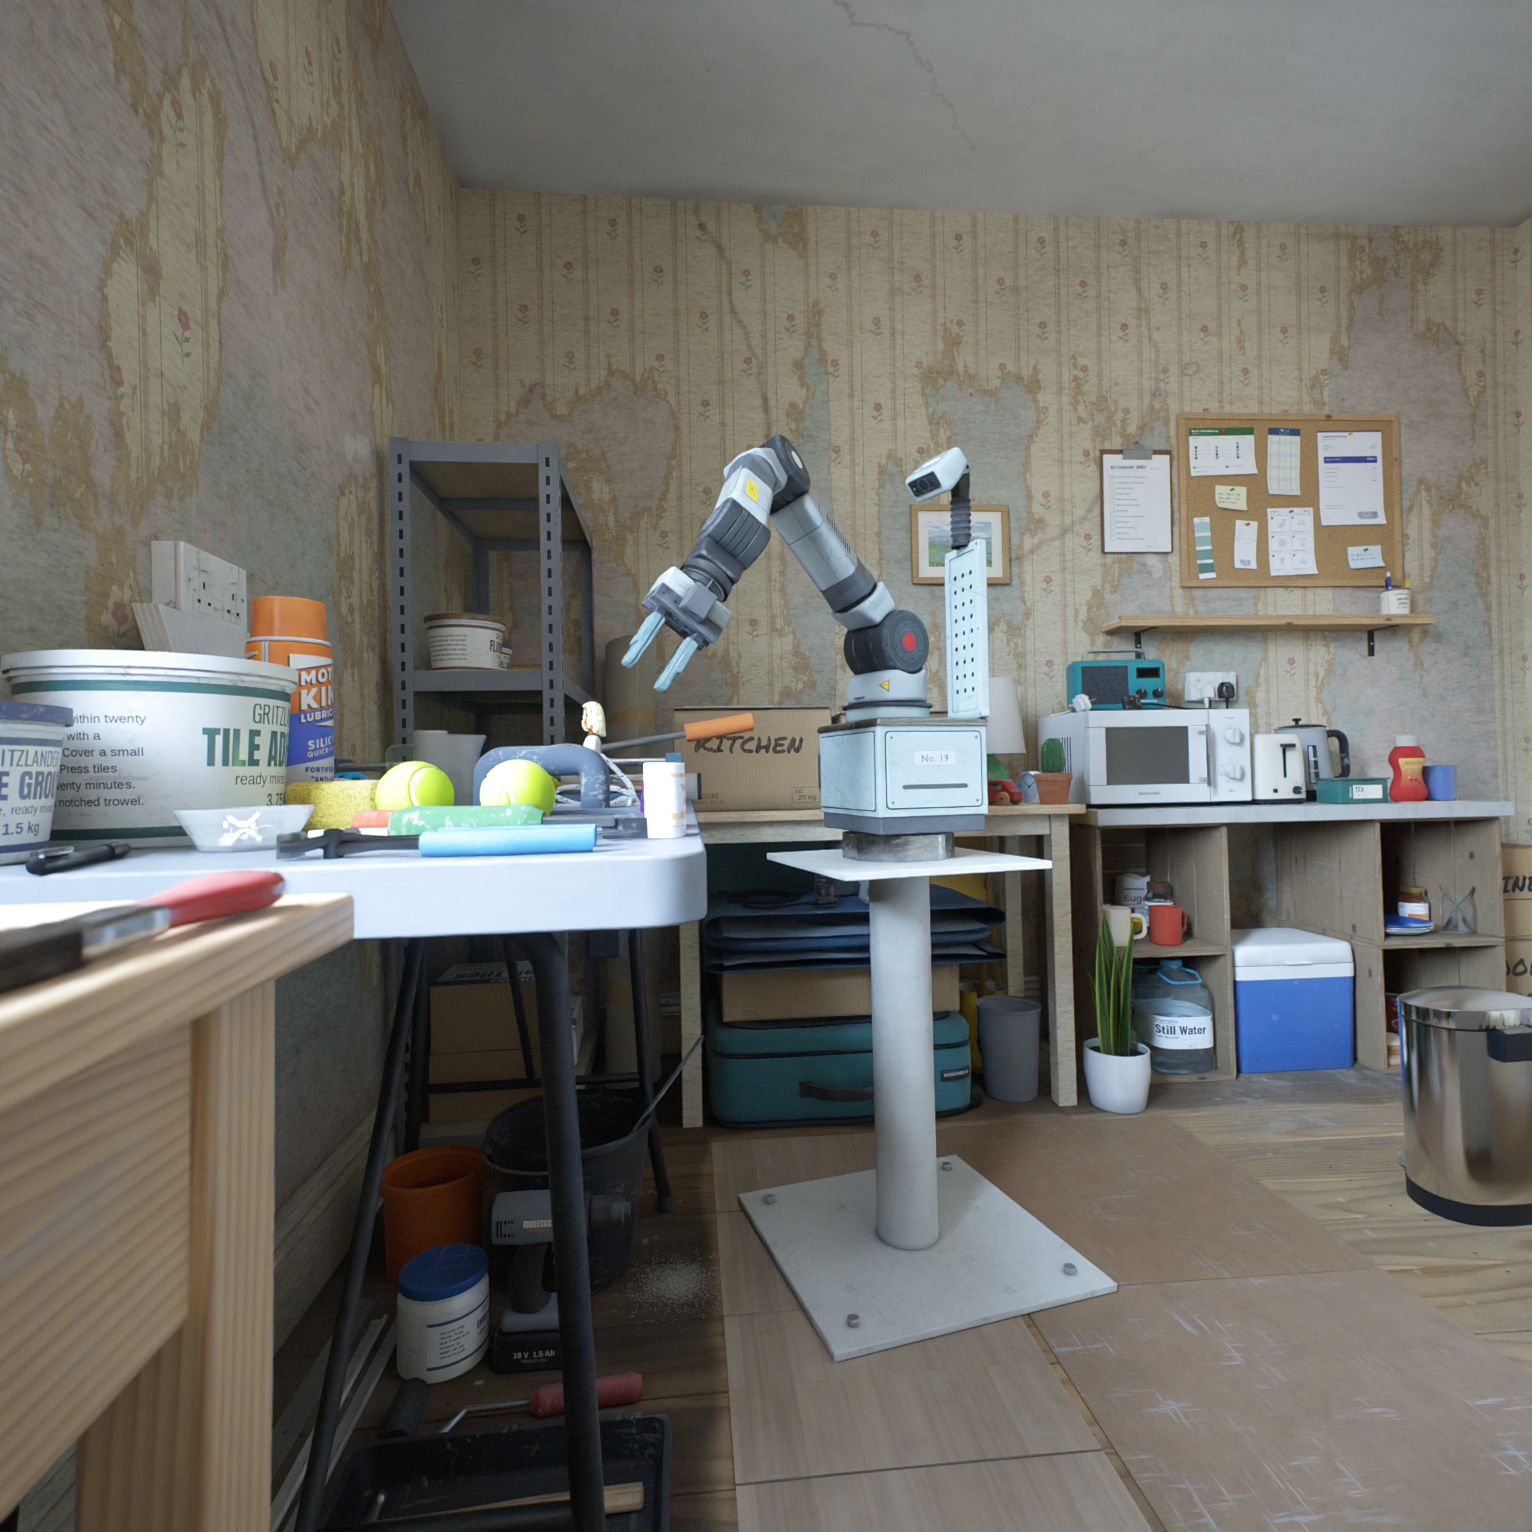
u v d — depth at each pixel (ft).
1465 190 8.750
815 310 8.624
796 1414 3.649
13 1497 0.765
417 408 6.779
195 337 3.700
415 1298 3.911
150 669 2.272
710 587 3.441
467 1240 4.742
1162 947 7.425
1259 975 7.558
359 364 5.572
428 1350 3.892
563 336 8.374
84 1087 0.847
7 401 2.674
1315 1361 3.940
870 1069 6.579
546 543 5.878
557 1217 2.151
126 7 3.330
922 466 4.788
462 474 6.398
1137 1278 4.564
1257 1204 5.312
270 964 1.021
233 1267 1.064
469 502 6.929
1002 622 8.750
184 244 3.644
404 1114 5.713
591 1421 2.157
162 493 3.434
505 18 6.510
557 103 7.306
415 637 6.590
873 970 4.919
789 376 8.585
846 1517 3.157
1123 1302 4.365
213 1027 1.033
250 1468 1.106
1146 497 8.862
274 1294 4.096
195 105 3.770
